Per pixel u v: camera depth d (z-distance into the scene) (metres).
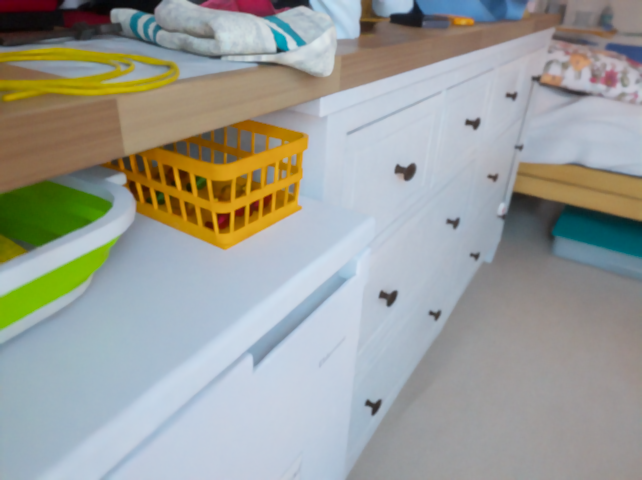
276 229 0.453
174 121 0.324
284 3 1.072
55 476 0.226
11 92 0.276
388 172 0.716
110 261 0.389
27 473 0.224
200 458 0.334
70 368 0.283
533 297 1.886
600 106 1.826
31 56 0.366
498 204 1.762
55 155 0.260
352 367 0.566
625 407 1.404
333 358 0.503
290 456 0.478
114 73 0.322
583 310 1.825
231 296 0.355
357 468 1.185
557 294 1.913
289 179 0.454
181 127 0.331
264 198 0.476
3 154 0.237
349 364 0.554
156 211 0.449
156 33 0.466
